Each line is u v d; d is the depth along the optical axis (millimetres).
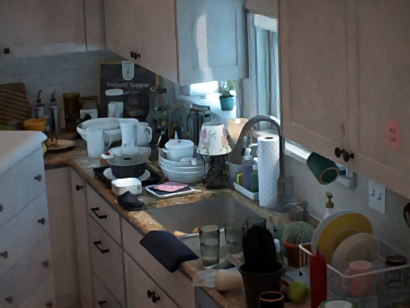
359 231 3754
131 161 5065
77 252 5678
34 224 4938
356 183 4081
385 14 3083
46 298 5088
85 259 5559
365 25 3200
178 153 5085
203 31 4774
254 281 3530
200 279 3856
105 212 5025
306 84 3625
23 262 4814
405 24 2989
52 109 5981
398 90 3072
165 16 4878
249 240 3536
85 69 6152
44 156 5579
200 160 5155
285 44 3722
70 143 5743
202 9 4751
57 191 5599
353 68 3291
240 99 5023
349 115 3355
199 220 4858
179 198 4803
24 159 4838
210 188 4912
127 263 4782
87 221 5406
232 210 4883
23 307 4815
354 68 3286
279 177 4500
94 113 5987
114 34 5675
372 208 3988
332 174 3746
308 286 3720
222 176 5090
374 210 3975
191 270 3945
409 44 2983
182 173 4966
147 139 5624
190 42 4757
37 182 4969
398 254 3847
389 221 3880
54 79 6102
